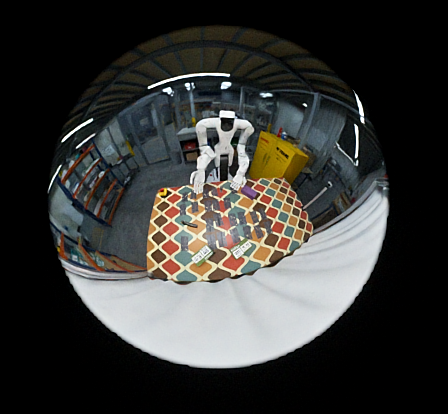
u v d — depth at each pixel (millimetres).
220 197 716
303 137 725
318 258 142
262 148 1336
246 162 669
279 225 559
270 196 728
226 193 742
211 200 697
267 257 428
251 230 551
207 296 194
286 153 839
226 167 1003
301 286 79
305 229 506
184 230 546
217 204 674
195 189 604
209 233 541
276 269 293
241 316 64
